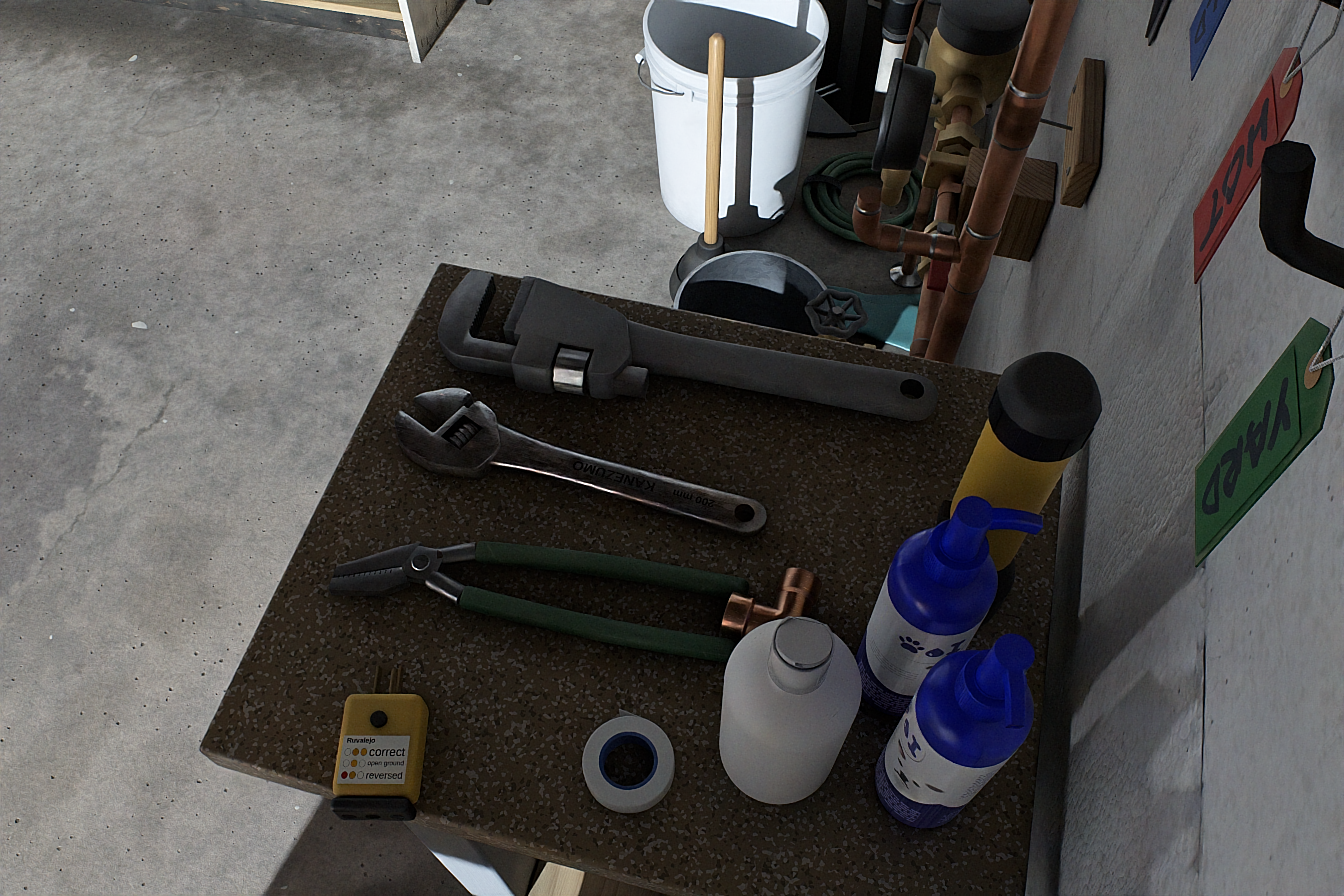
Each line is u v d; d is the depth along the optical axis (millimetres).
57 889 1339
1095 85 912
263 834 1378
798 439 701
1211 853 378
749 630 610
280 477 1669
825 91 2535
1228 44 569
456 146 2068
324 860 1361
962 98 1181
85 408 1743
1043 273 1038
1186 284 564
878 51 2375
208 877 1349
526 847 567
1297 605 355
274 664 619
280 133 2094
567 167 2034
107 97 2162
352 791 556
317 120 2113
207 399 1750
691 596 641
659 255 1912
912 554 495
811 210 1937
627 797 563
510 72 2185
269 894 1338
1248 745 368
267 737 596
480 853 886
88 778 1416
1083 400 461
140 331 1829
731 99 1651
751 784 546
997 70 1202
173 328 1831
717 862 560
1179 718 442
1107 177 829
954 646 511
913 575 490
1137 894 439
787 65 1870
